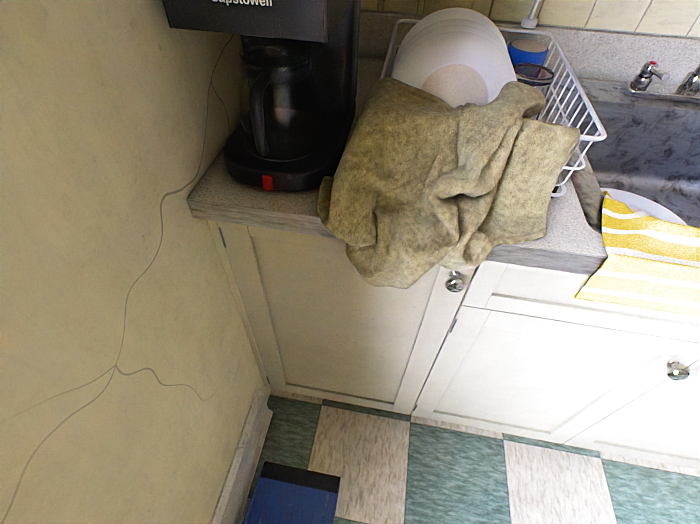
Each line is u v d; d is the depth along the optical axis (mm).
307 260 702
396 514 1081
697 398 817
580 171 649
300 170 571
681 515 1096
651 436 995
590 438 1055
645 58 861
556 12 838
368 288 733
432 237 522
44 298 362
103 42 385
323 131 646
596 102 836
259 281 768
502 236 534
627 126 859
